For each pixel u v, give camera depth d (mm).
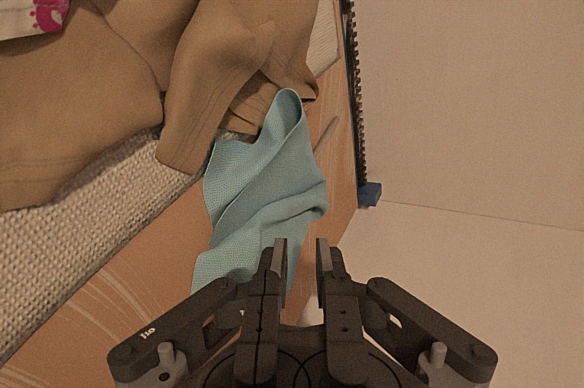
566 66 363
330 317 112
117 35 149
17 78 117
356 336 103
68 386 157
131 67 154
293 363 101
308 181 334
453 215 567
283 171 282
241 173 246
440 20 402
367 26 449
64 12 120
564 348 351
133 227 183
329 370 88
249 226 259
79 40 132
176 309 124
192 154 200
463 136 484
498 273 456
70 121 134
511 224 524
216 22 169
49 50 125
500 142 462
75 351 160
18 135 120
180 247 219
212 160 226
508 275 449
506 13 362
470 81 432
